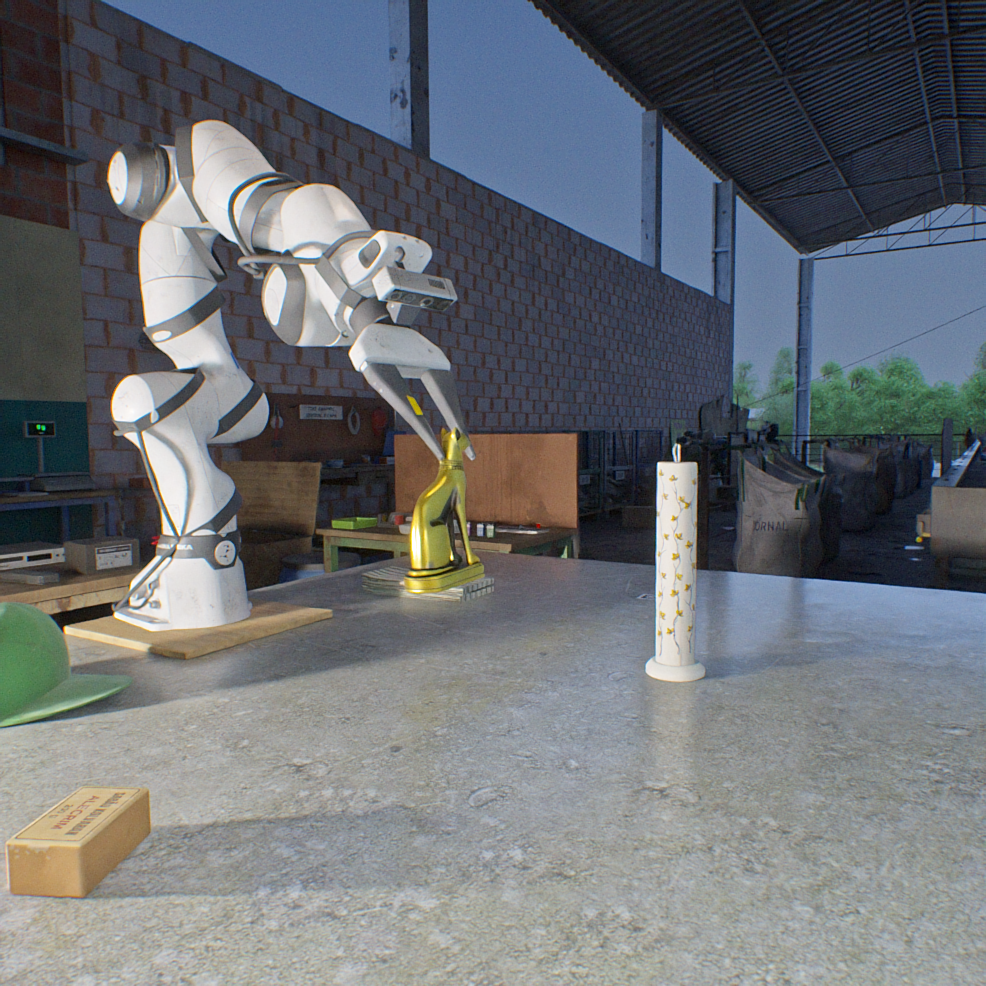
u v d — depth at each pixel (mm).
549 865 551
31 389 4861
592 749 752
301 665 1033
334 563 3168
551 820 615
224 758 738
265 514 4068
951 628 1198
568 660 1046
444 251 8447
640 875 538
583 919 490
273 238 1038
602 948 462
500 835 592
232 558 1226
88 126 5104
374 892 520
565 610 1340
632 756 735
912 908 498
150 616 1225
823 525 6489
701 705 870
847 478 8598
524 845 578
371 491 7584
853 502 8562
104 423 5269
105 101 5194
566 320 10925
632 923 485
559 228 10650
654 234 13714
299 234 857
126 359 5386
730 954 456
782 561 5601
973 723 811
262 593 1504
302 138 6670
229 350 1236
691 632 965
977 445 11966
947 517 3442
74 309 5070
